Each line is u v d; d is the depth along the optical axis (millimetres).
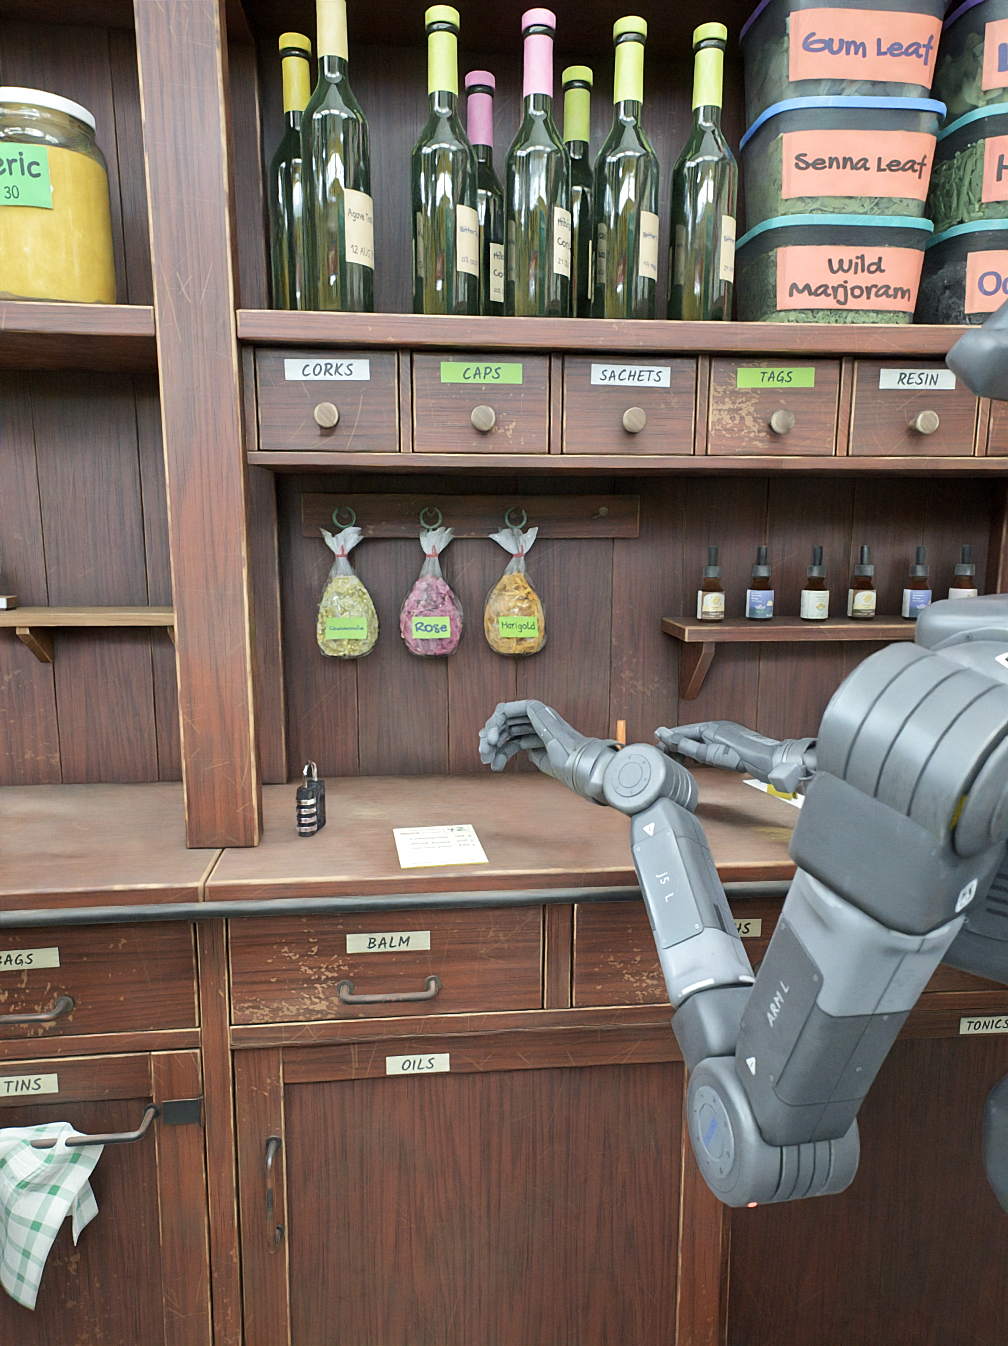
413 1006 1050
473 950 1046
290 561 1308
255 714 1070
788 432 1093
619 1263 1142
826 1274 1201
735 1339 1203
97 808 1221
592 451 1074
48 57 1178
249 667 1044
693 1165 1125
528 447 1066
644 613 1371
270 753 1317
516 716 1028
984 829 491
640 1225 1137
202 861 1037
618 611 1366
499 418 1057
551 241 1020
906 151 1049
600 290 1052
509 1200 1113
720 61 1039
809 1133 636
